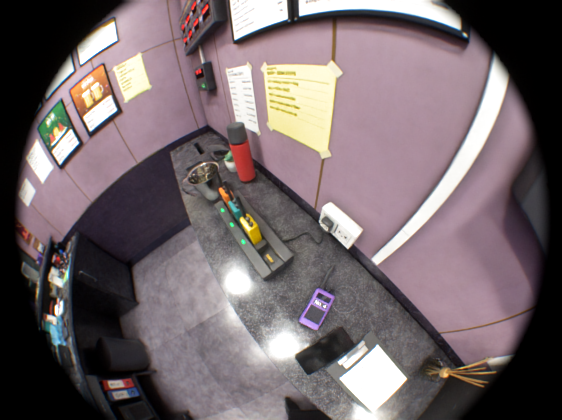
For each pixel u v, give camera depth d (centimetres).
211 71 50.0
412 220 22.3
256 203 61.3
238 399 66.9
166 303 113.8
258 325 36.4
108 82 32.1
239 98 48.9
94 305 62.3
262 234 47.4
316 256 47.6
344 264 45.4
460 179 11.8
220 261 47.8
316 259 47.0
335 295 40.2
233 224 50.5
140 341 84.9
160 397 51.7
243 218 42.6
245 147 54.7
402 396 16.9
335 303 38.8
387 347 28.7
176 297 118.4
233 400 65.8
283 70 26.6
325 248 49.0
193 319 107.6
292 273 44.9
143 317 101.3
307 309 35.9
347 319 35.8
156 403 44.9
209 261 47.8
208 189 56.1
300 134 36.9
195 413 50.3
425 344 25.6
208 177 62.9
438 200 16.3
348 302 38.6
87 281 53.5
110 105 44.5
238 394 70.0
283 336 34.4
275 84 31.6
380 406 16.9
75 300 42.4
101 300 68.5
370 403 18.5
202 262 140.4
